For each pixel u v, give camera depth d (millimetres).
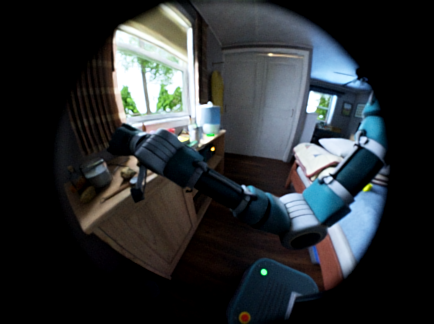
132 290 377
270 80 1526
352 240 283
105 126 344
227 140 2288
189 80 985
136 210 285
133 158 462
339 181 126
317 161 680
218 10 673
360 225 271
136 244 281
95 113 291
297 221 152
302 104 1486
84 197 187
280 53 1231
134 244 273
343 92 1996
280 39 1064
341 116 2388
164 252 440
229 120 2067
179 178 154
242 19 798
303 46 1039
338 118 2456
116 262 457
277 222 153
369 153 92
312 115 1570
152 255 352
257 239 753
